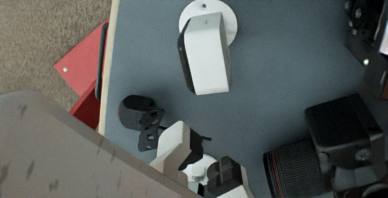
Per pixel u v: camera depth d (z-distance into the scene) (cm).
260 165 40.0
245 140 38.1
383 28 20.2
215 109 36.1
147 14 30.9
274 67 32.5
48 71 141.9
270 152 35.4
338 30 29.4
